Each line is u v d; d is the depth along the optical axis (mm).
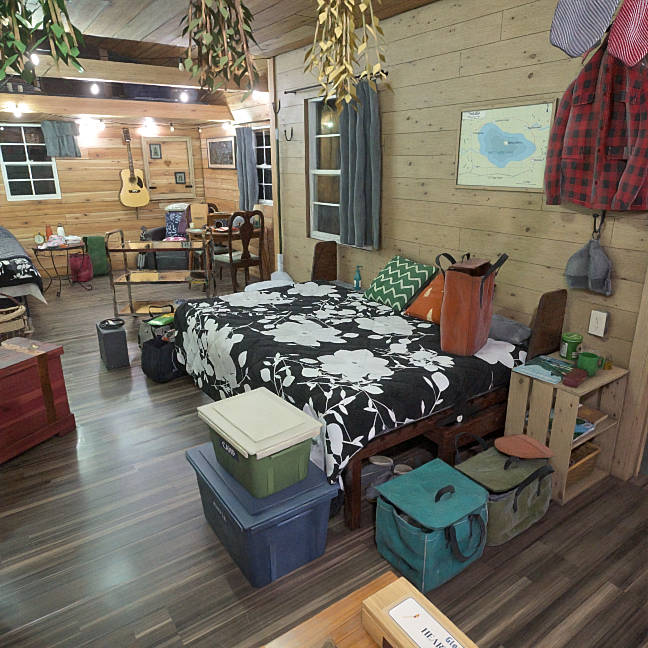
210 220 6004
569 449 2170
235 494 1833
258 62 5135
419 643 699
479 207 2857
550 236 2533
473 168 2835
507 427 2425
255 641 1632
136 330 4641
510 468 2079
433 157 3070
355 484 2045
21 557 1986
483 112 2717
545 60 2394
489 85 2665
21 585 1854
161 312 4557
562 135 2272
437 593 1808
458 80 2821
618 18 806
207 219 5883
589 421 2357
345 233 3783
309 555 1932
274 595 1804
